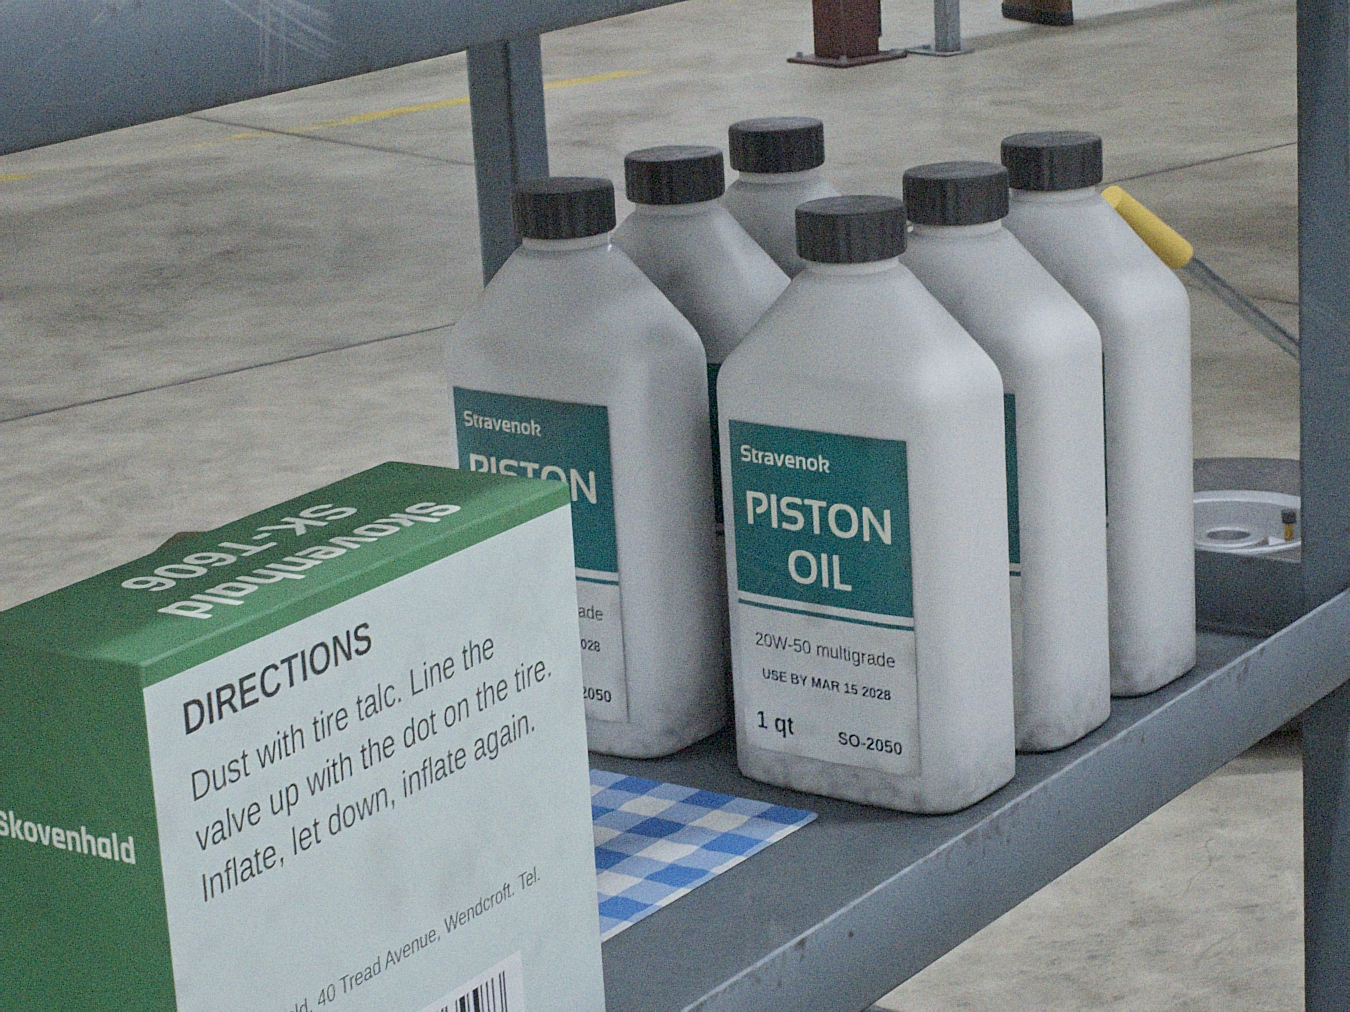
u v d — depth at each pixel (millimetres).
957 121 6045
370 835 935
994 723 1245
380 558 929
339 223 5410
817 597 1237
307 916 915
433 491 996
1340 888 1405
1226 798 2671
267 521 974
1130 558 1333
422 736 950
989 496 1223
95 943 885
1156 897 2481
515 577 980
